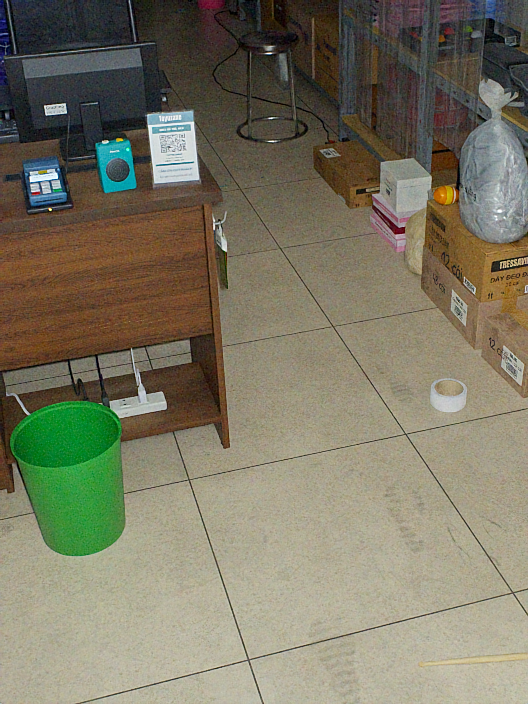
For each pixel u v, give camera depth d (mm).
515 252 2751
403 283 3278
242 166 4248
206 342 2478
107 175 2108
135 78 2276
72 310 2215
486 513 2294
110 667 1952
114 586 2140
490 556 2173
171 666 1948
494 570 2137
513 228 2723
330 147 4114
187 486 2420
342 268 3389
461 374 2797
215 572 2164
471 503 2326
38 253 2119
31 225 2033
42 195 2035
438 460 2469
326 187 4011
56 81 2233
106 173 2105
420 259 3261
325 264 3420
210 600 2094
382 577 2132
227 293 3267
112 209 2064
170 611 2072
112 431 2237
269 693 1883
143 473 2471
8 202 2105
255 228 3698
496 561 2160
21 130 2312
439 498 2345
